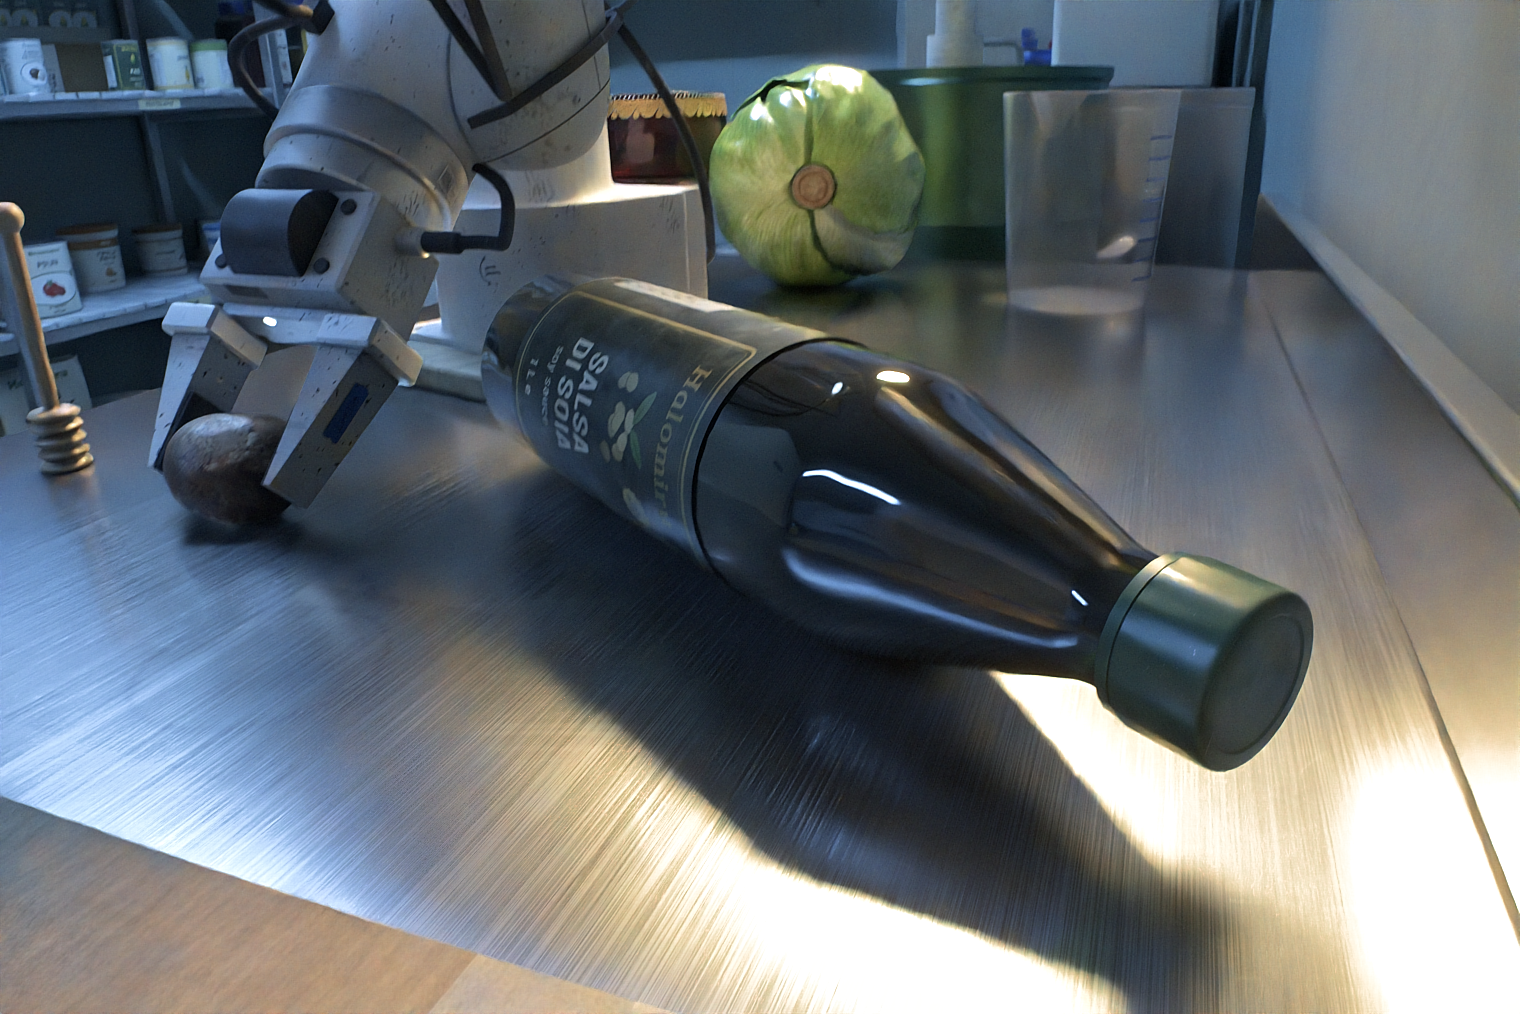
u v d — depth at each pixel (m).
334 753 0.232
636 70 2.921
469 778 0.222
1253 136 1.310
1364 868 0.187
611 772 0.223
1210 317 0.651
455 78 0.387
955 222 0.971
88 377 2.667
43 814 0.206
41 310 2.093
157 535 0.359
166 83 2.310
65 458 0.426
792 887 0.189
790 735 0.234
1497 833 0.186
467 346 0.558
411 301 0.400
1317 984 0.162
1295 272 0.547
